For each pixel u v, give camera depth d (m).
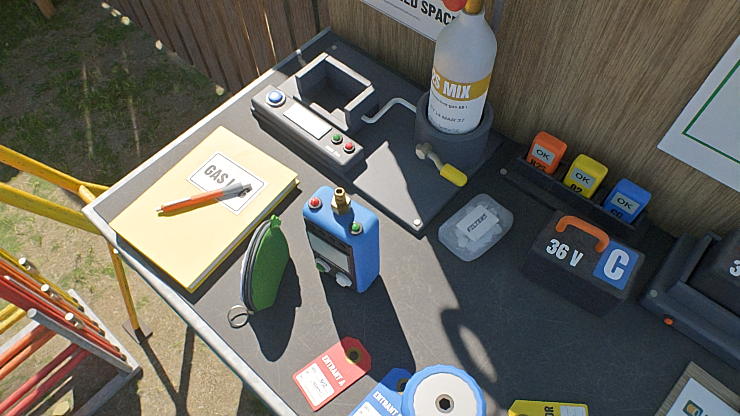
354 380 0.606
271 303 0.648
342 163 0.731
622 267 0.595
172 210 0.715
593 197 0.685
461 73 0.603
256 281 0.601
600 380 0.602
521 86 0.706
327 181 0.759
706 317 0.602
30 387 1.267
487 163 0.769
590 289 0.601
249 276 0.590
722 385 0.592
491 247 0.696
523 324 0.639
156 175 0.772
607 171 0.702
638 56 0.559
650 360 0.613
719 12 0.475
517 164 0.728
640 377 0.603
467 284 0.669
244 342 0.636
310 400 0.596
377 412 0.587
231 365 0.626
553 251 0.608
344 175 0.749
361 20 0.851
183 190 0.732
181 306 0.665
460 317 0.646
